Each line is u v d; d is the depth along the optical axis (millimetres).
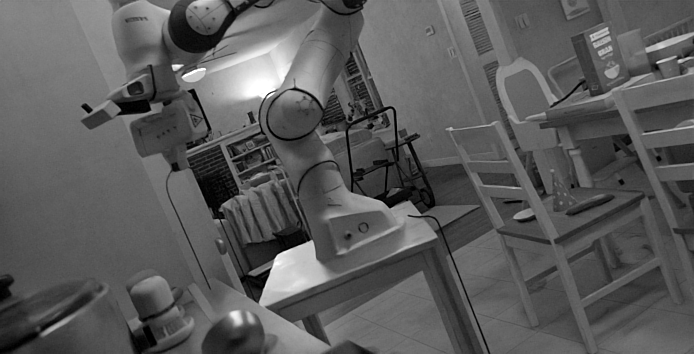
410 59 6923
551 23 4280
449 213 4886
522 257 3360
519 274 2522
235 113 10466
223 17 1097
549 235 2129
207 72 10076
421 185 6555
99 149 1387
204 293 1330
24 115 1330
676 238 1831
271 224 5565
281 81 10786
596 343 2241
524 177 2100
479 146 6445
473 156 6598
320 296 1192
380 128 8539
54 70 1358
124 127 1411
